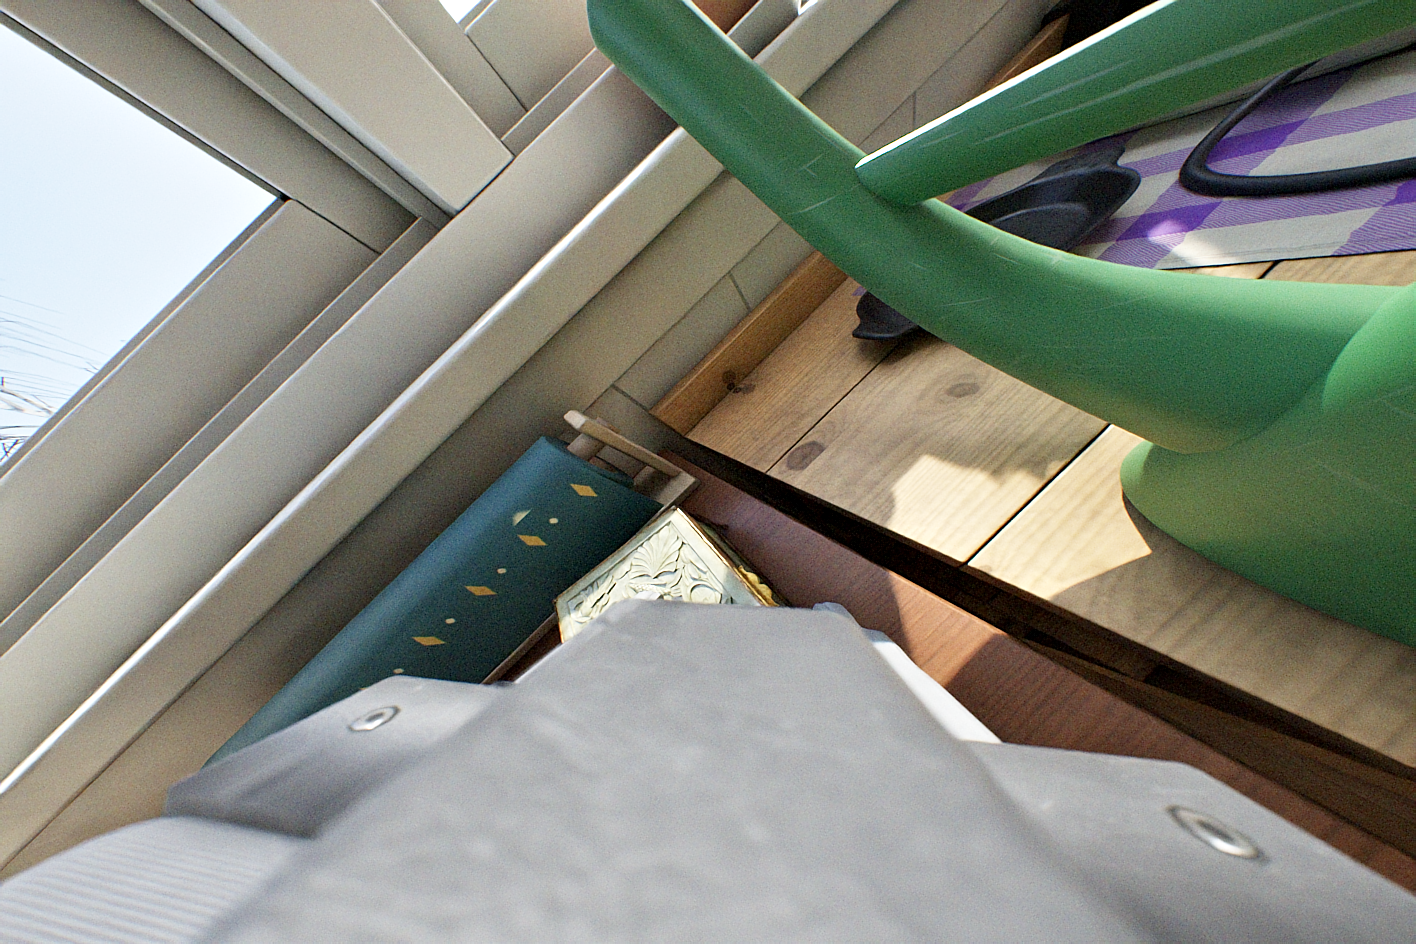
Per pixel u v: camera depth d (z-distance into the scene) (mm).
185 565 209
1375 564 65
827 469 186
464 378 160
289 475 212
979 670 111
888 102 220
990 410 156
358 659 164
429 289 198
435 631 168
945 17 208
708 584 125
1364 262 115
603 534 186
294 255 189
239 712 213
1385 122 134
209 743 213
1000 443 146
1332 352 59
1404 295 54
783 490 408
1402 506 56
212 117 153
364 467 158
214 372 198
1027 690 103
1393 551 61
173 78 144
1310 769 429
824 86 191
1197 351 69
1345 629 81
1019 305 81
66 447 183
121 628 209
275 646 201
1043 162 230
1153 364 74
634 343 218
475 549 164
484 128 173
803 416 219
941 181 71
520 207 200
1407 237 112
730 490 218
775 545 177
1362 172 124
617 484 175
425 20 169
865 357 219
